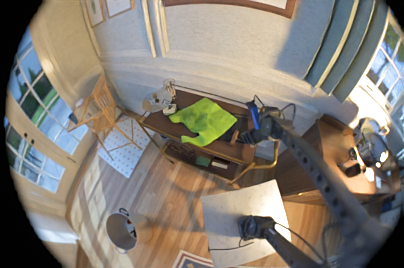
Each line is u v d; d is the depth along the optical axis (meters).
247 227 0.336
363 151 0.310
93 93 0.663
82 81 0.911
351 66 0.313
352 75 0.324
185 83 0.949
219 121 0.737
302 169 0.709
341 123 0.592
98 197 0.935
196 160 1.074
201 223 0.976
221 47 0.624
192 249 0.788
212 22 0.518
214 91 0.914
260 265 0.642
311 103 0.658
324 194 0.123
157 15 0.519
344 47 0.276
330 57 0.335
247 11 0.419
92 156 1.248
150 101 0.605
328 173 0.134
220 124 0.725
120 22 0.595
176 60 0.794
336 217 0.080
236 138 0.670
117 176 1.163
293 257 0.110
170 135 0.638
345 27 0.194
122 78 1.159
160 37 0.647
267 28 0.452
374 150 0.242
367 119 0.326
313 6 0.260
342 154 0.514
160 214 0.990
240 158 0.619
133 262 0.542
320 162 0.162
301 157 0.209
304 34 0.390
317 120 0.679
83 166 1.117
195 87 0.948
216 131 0.703
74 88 0.817
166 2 0.444
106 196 0.977
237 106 0.840
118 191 1.055
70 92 0.777
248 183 1.251
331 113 0.626
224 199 0.502
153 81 1.058
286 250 0.142
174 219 0.977
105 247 0.541
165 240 0.818
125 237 0.668
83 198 0.845
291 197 0.781
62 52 0.478
